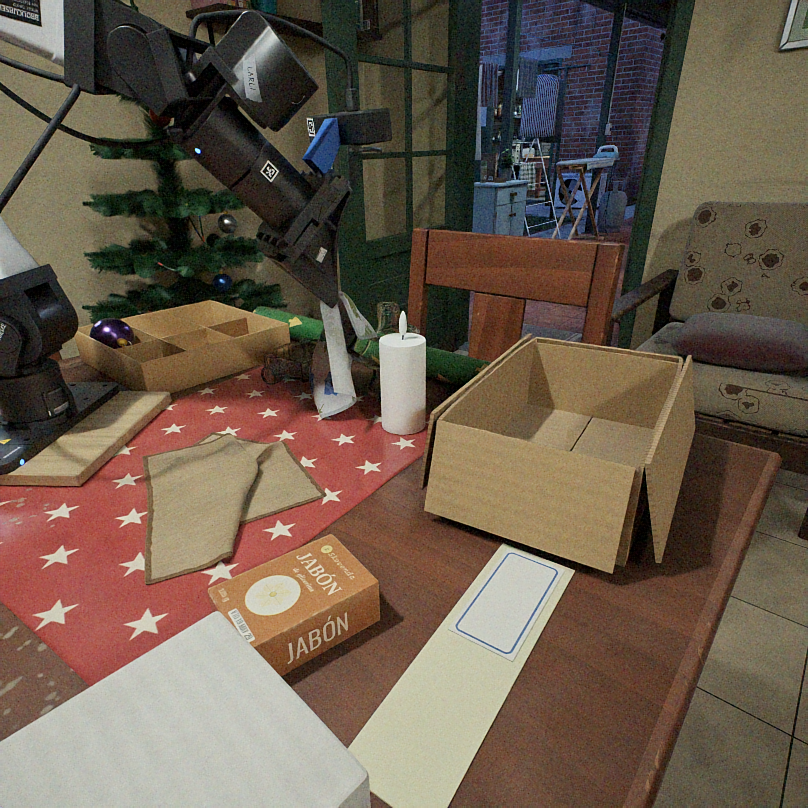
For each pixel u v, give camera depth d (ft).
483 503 1.425
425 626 1.203
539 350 2.069
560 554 1.337
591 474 1.283
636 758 0.948
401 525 1.522
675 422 1.533
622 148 28.816
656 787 0.921
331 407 2.102
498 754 0.955
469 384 1.655
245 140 1.565
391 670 1.106
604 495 1.273
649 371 1.899
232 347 2.539
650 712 1.020
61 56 1.447
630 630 1.186
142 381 2.304
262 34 1.456
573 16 28.238
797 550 5.127
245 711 0.784
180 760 0.727
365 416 2.142
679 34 6.640
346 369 1.971
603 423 2.022
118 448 1.929
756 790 3.296
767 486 1.674
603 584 1.307
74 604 1.292
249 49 1.470
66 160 6.482
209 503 1.569
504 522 1.401
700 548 1.417
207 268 5.777
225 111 1.522
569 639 1.166
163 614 1.254
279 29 7.826
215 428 2.077
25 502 1.671
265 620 1.085
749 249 6.287
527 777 0.921
